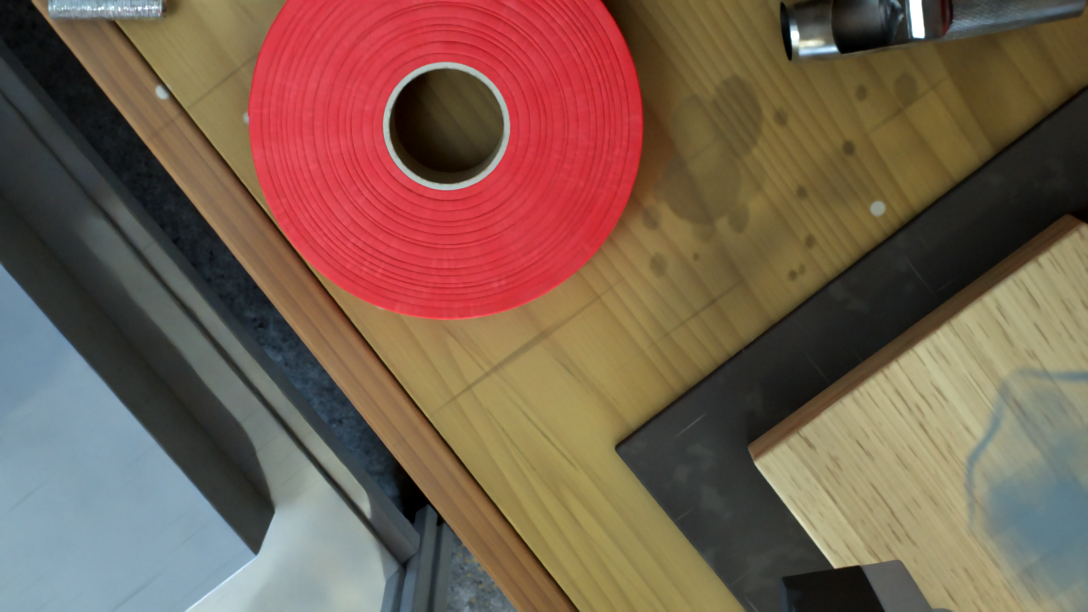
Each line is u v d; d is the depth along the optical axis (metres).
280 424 1.368
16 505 1.274
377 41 0.525
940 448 0.564
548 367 0.579
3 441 1.261
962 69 0.557
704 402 0.579
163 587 1.292
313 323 0.574
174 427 1.310
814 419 0.562
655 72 0.556
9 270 1.231
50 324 1.240
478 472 0.588
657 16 0.551
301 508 1.384
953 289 0.571
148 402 1.298
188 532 1.281
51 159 1.312
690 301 0.575
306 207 0.538
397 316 0.574
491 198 0.538
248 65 0.553
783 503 0.589
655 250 0.570
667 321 0.576
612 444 0.587
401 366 0.579
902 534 0.572
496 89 0.529
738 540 0.592
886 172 0.565
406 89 0.556
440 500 0.591
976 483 0.568
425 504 1.540
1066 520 0.571
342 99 0.529
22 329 1.241
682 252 0.570
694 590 0.600
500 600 1.567
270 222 0.567
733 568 0.594
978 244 0.567
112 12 0.538
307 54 0.526
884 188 0.566
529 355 0.578
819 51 0.532
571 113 0.532
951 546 0.573
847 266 0.572
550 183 0.537
